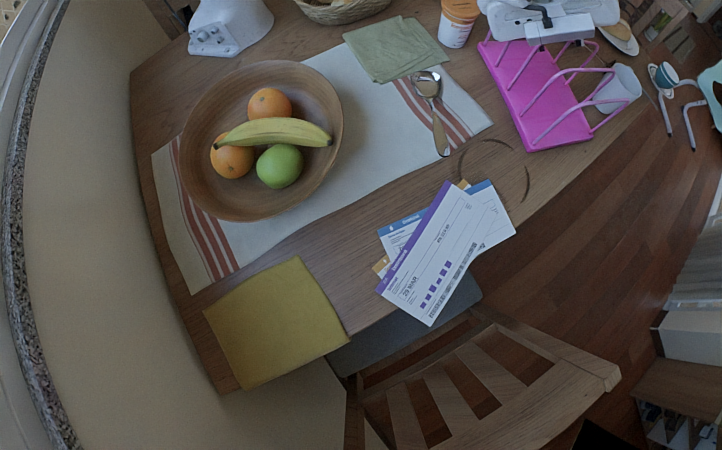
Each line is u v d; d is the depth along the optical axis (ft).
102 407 0.508
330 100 1.339
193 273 1.303
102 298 0.822
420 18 1.735
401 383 1.665
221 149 1.205
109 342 0.734
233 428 1.088
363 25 1.719
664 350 2.838
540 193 1.389
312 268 1.314
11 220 0.426
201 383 1.127
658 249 3.596
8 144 0.502
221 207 1.244
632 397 2.860
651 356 3.042
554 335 3.363
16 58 0.569
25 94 0.575
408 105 1.533
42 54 0.677
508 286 3.601
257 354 1.198
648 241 3.648
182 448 0.708
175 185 1.437
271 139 1.250
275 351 1.204
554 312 3.459
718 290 2.112
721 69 2.482
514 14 1.002
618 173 4.013
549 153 1.451
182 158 1.230
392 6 1.774
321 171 1.327
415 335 2.110
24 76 0.612
